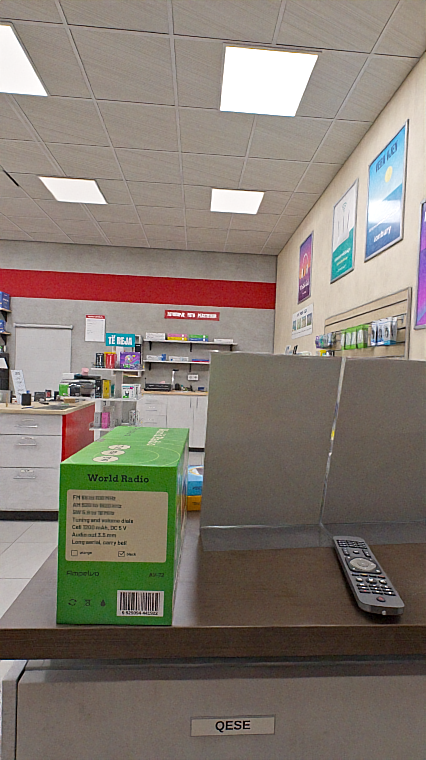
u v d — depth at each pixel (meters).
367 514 0.682
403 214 2.418
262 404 0.601
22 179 4.016
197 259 6.218
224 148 3.318
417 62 2.329
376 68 2.391
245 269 6.275
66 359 6.114
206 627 0.397
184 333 6.241
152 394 5.640
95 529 0.390
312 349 4.233
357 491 0.667
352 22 2.086
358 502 0.673
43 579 0.472
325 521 0.672
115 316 6.158
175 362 6.057
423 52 2.262
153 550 0.393
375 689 0.424
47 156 3.546
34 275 6.053
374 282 2.797
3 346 5.895
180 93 2.672
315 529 0.653
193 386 6.278
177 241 5.800
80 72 2.513
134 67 2.455
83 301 6.117
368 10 2.013
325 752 0.422
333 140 3.147
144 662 0.429
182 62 2.400
